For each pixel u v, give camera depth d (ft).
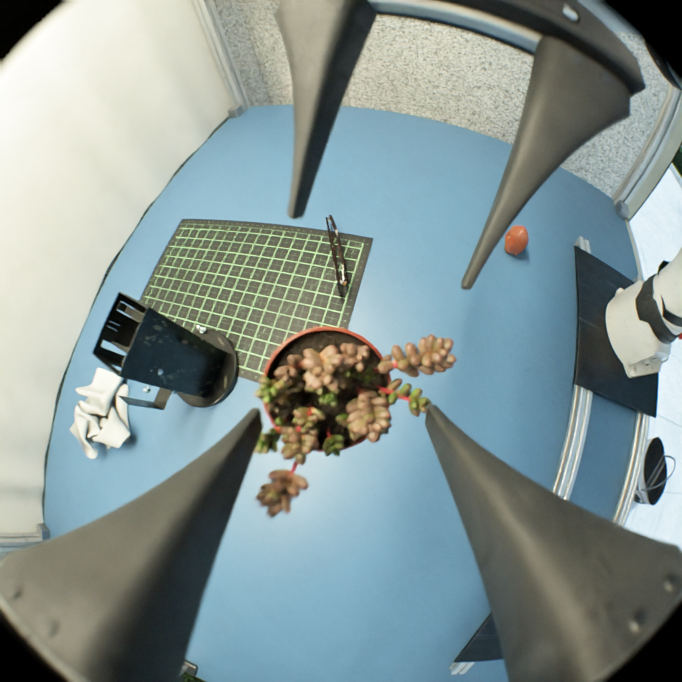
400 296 1.568
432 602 1.041
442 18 0.165
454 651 0.870
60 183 1.142
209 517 0.175
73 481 1.424
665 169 1.218
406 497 1.259
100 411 1.384
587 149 2.104
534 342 1.402
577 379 1.192
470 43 1.663
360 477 1.315
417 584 1.095
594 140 1.898
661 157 1.138
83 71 0.678
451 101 2.640
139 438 1.483
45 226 1.189
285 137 2.154
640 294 0.933
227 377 1.492
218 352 1.453
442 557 1.130
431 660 0.867
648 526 2.366
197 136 2.213
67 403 1.624
